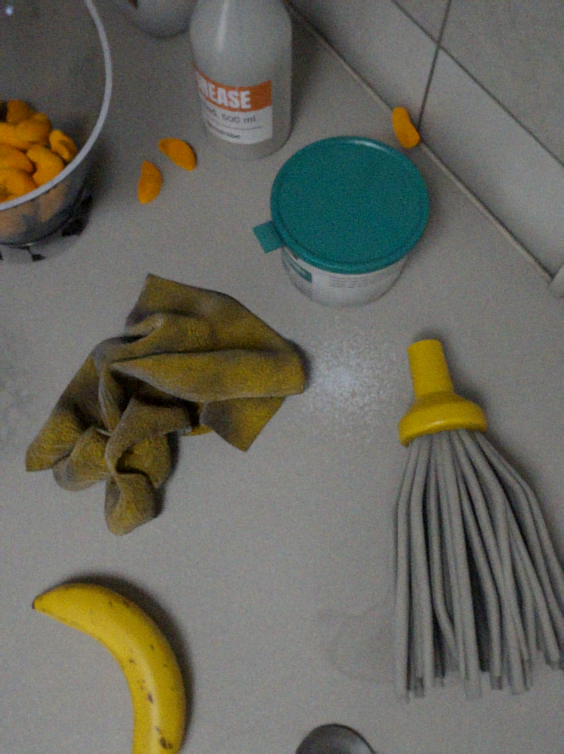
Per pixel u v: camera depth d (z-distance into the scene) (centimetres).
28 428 58.8
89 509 56.3
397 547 51.8
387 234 55.7
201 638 52.7
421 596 49.0
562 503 56.3
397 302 62.9
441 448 52.3
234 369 55.6
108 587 54.1
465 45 56.6
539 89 52.5
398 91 67.8
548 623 48.9
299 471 57.3
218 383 55.6
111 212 66.5
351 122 70.2
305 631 52.9
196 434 58.2
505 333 61.7
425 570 49.4
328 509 56.2
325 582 54.2
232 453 57.9
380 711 50.9
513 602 48.3
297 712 50.9
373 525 55.7
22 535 55.6
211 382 55.5
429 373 55.1
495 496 50.0
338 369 60.5
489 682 51.5
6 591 54.0
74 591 51.3
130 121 70.4
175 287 63.4
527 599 48.8
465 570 48.7
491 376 60.2
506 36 52.3
